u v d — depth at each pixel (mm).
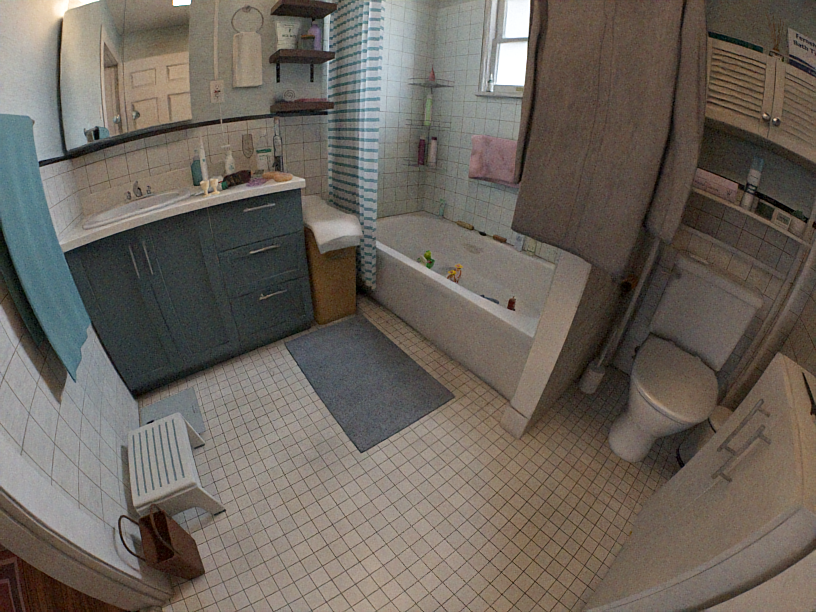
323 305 1705
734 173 823
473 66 1606
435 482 1037
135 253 909
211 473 954
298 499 935
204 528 775
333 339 1674
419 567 776
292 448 1106
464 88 1727
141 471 700
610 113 532
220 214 1086
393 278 1744
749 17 417
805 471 196
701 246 1049
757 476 303
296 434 1163
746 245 873
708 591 273
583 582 697
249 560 724
